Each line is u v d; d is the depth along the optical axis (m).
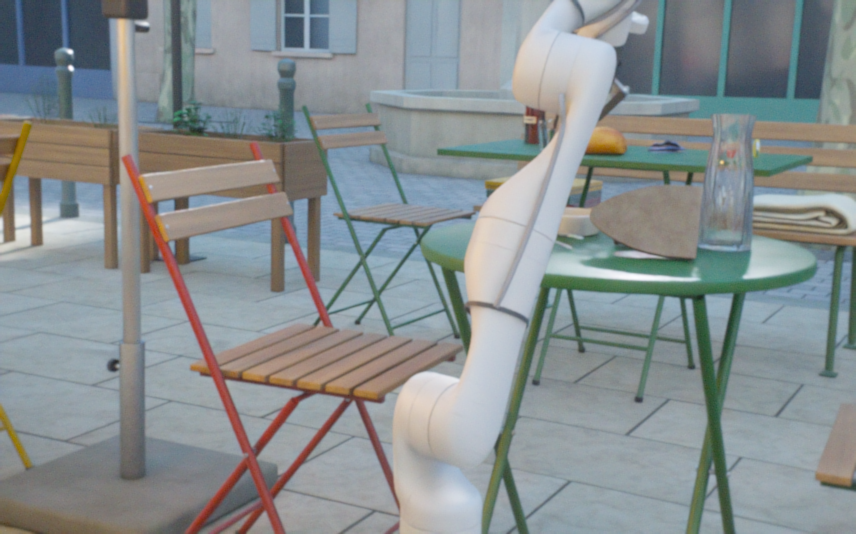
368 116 4.225
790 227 3.886
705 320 1.616
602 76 1.342
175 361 3.831
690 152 3.732
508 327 1.298
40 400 3.387
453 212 4.070
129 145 2.502
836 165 4.159
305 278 2.334
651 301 4.978
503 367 1.297
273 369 2.001
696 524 1.798
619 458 3.015
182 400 3.411
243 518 2.571
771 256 1.777
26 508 2.476
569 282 1.576
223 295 4.859
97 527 2.390
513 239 1.304
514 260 1.291
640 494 2.778
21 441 3.043
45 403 3.360
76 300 4.702
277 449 3.009
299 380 1.940
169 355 3.898
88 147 5.282
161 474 2.649
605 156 3.507
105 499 2.503
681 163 3.326
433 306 4.756
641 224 1.732
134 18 2.458
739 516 2.672
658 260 1.714
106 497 2.513
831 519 2.676
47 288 4.914
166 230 1.978
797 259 1.756
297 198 4.936
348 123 4.101
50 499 2.500
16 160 2.736
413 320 4.025
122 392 2.588
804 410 3.493
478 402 1.274
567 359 3.982
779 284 1.628
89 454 2.771
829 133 4.178
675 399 3.560
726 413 3.435
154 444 2.845
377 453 2.323
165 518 2.409
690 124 4.399
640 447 3.106
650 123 4.468
